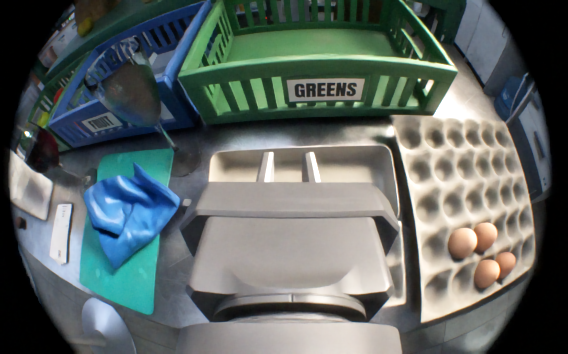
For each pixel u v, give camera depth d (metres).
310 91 0.310
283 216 0.105
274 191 0.117
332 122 0.371
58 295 1.003
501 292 0.206
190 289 0.077
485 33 0.980
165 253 0.311
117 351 0.820
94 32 0.443
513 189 0.267
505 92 1.041
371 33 0.452
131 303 0.277
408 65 0.247
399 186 0.313
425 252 0.267
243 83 0.305
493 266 0.192
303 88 0.305
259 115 0.362
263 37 0.476
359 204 0.107
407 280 0.258
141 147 0.402
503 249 0.218
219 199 0.112
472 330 0.699
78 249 0.326
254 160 0.337
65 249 0.323
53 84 0.494
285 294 0.067
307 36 0.461
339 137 0.358
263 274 0.081
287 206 0.108
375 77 0.283
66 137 0.381
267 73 0.281
